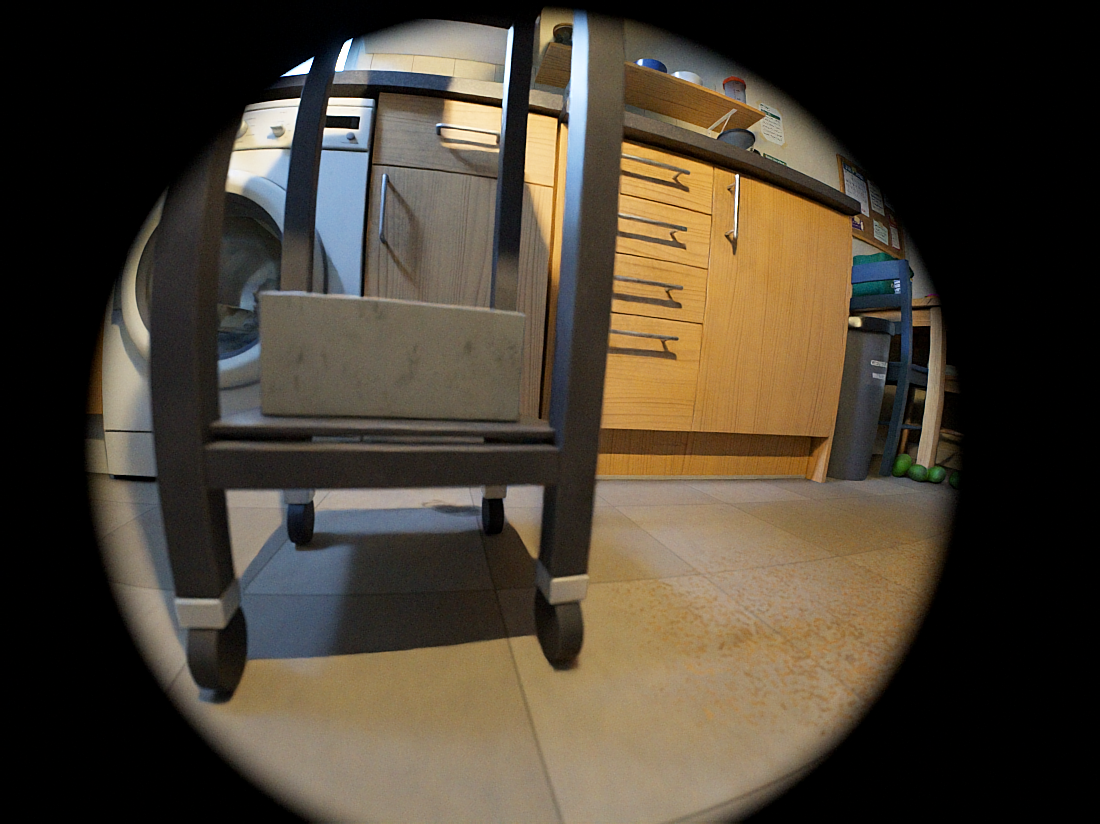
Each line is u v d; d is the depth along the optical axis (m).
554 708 0.294
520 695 0.306
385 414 0.323
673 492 0.962
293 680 0.294
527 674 0.331
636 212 0.879
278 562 0.487
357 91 0.696
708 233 0.927
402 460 0.276
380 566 0.505
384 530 0.623
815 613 0.432
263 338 0.285
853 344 1.152
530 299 0.847
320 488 0.263
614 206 0.285
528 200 0.807
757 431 1.063
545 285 0.849
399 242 0.769
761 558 0.592
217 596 0.251
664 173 0.876
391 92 0.709
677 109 1.334
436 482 0.286
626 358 0.939
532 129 0.781
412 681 0.312
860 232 1.678
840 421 1.206
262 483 0.251
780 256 0.984
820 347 1.065
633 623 0.415
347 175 0.715
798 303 1.022
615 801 0.214
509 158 0.527
